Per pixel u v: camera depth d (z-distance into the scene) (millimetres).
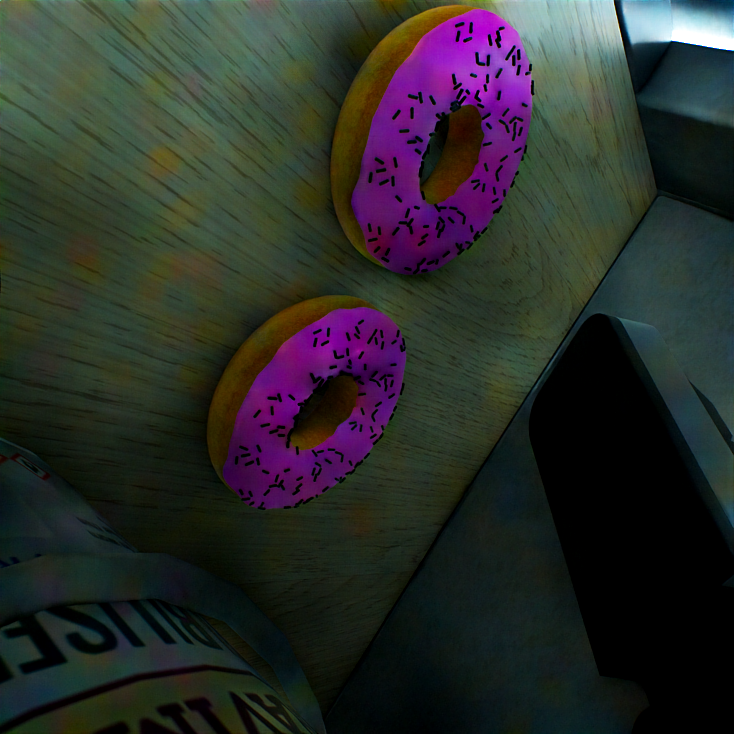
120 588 143
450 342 401
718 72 402
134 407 245
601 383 78
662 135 446
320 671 509
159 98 195
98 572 138
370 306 283
